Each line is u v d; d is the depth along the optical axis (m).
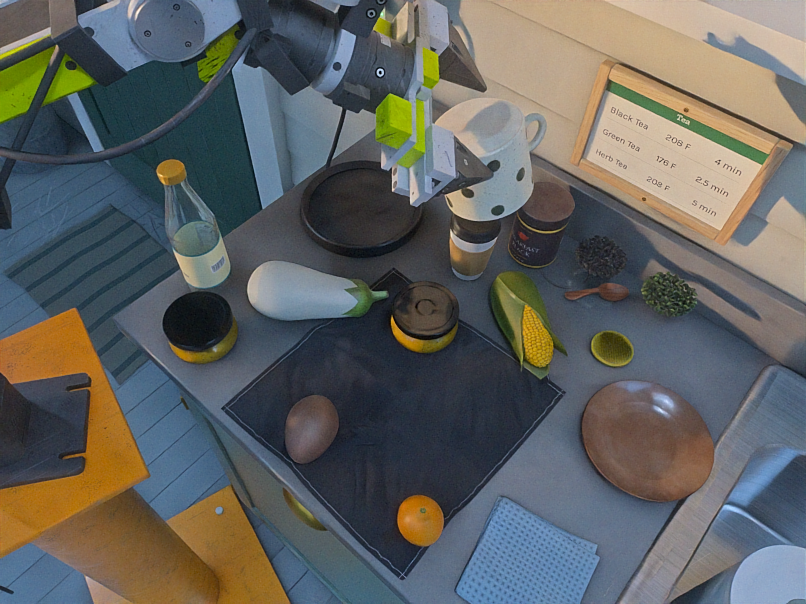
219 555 1.519
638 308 0.860
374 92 0.478
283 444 0.743
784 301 0.758
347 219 0.927
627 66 0.735
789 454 0.755
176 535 1.198
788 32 0.556
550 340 0.775
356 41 0.456
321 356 0.809
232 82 1.313
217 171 1.672
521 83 0.845
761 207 0.723
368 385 0.784
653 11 0.620
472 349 0.820
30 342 0.808
